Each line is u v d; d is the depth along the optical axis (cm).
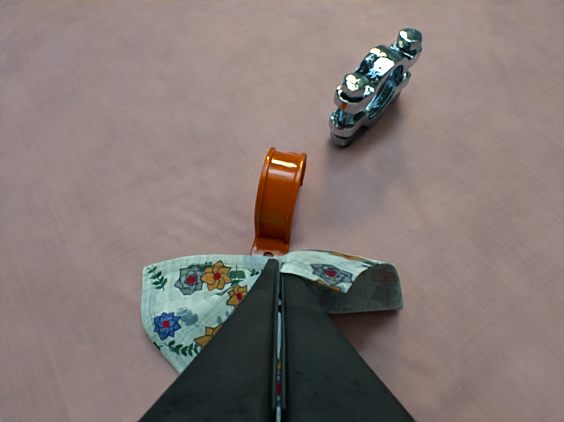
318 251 19.1
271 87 36.6
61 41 38.8
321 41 40.2
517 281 27.8
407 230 29.5
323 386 9.3
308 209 30.1
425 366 24.7
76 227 28.6
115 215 29.2
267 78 37.2
